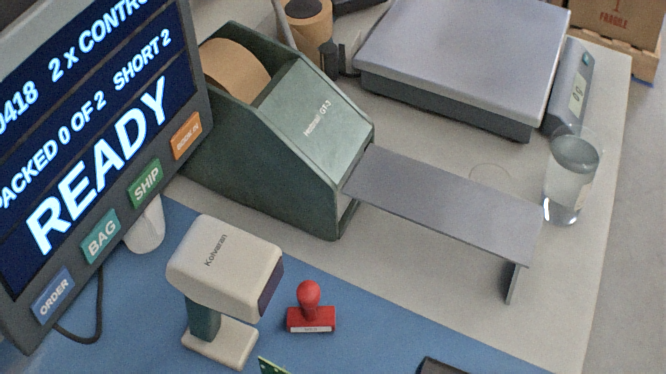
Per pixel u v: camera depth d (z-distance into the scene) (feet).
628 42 7.885
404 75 2.912
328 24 3.451
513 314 2.249
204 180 2.731
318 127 2.366
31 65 1.414
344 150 2.380
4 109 1.368
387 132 2.977
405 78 2.917
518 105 2.714
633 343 5.309
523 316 2.239
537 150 2.844
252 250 1.806
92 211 1.800
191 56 2.066
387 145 2.914
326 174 2.291
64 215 1.677
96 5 1.570
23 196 1.505
